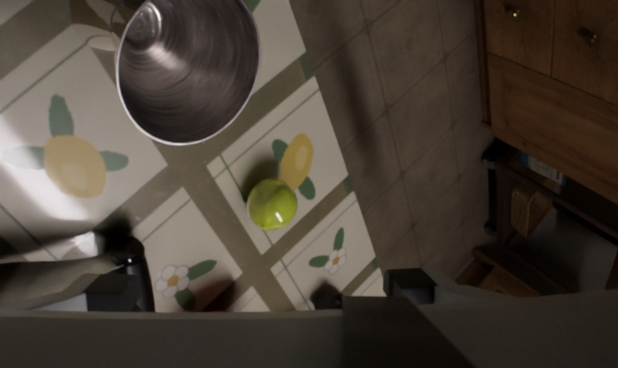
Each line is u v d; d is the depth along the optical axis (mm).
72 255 242
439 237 2151
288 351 59
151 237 267
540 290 2786
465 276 2449
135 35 178
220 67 165
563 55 1355
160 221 266
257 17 249
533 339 60
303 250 358
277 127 290
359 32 1317
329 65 1302
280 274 352
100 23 175
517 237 2839
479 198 2246
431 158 1822
